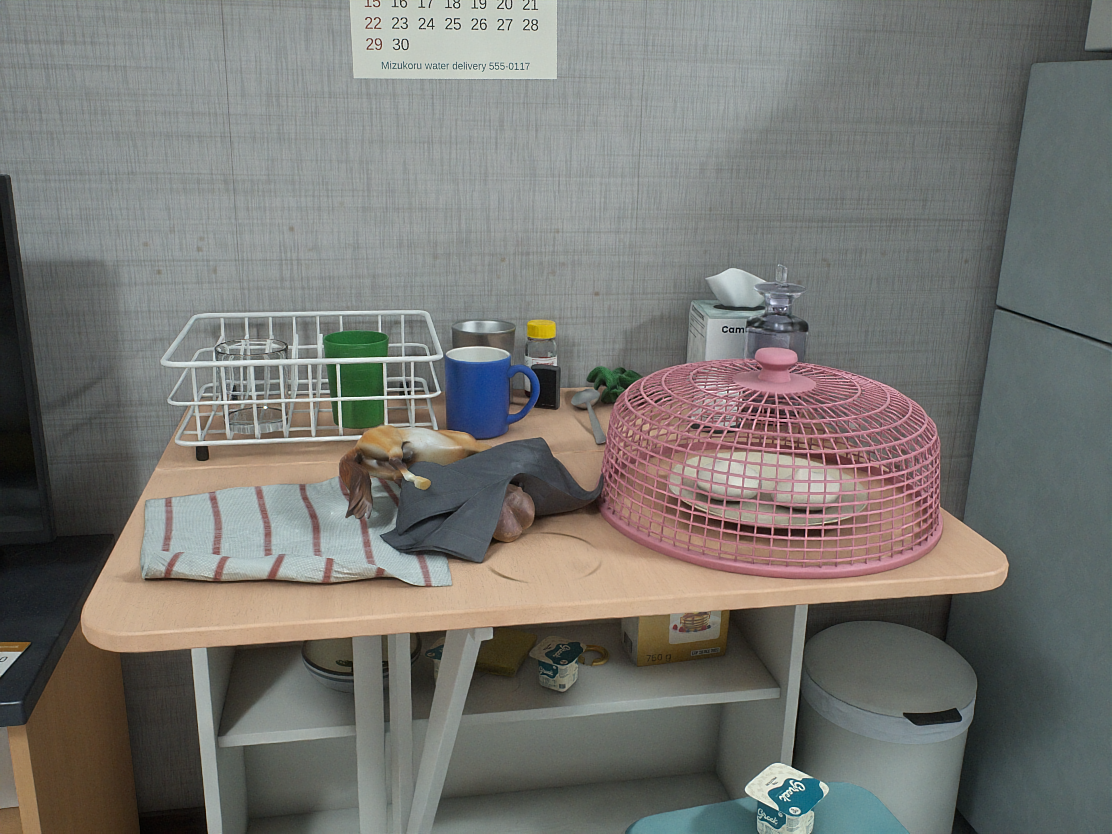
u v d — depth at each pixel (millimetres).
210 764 1247
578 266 1416
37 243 1280
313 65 1279
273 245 1333
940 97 1441
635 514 1010
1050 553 1405
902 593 889
